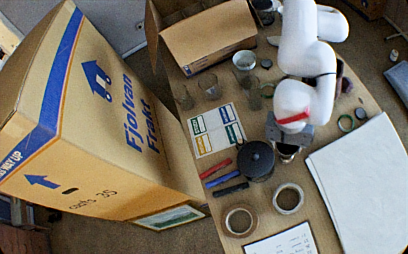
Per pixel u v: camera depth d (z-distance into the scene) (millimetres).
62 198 649
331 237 496
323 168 580
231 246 593
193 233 1357
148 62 2298
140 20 2164
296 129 424
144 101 1021
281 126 436
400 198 419
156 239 1410
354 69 1470
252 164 561
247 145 593
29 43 462
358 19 1668
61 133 392
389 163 489
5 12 1209
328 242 492
